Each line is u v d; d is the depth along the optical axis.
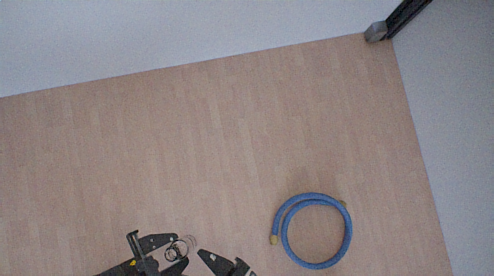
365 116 0.628
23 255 0.599
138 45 0.540
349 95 0.633
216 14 0.495
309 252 0.600
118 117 0.627
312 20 0.566
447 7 0.501
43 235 0.603
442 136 0.559
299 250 0.600
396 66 0.639
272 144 0.622
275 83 0.635
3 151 0.620
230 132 0.624
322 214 0.607
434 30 0.534
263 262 0.598
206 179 0.614
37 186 0.613
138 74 0.637
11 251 0.599
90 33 0.482
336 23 0.593
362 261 0.598
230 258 0.598
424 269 0.596
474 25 0.461
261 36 0.588
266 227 0.605
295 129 0.625
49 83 0.613
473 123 0.493
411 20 0.581
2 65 0.523
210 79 0.636
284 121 0.627
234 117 0.628
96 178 0.614
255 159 0.619
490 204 0.489
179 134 0.624
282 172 0.616
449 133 0.543
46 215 0.607
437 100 0.555
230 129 0.625
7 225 0.605
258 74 0.637
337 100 0.632
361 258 0.598
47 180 0.614
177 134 0.624
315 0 0.507
